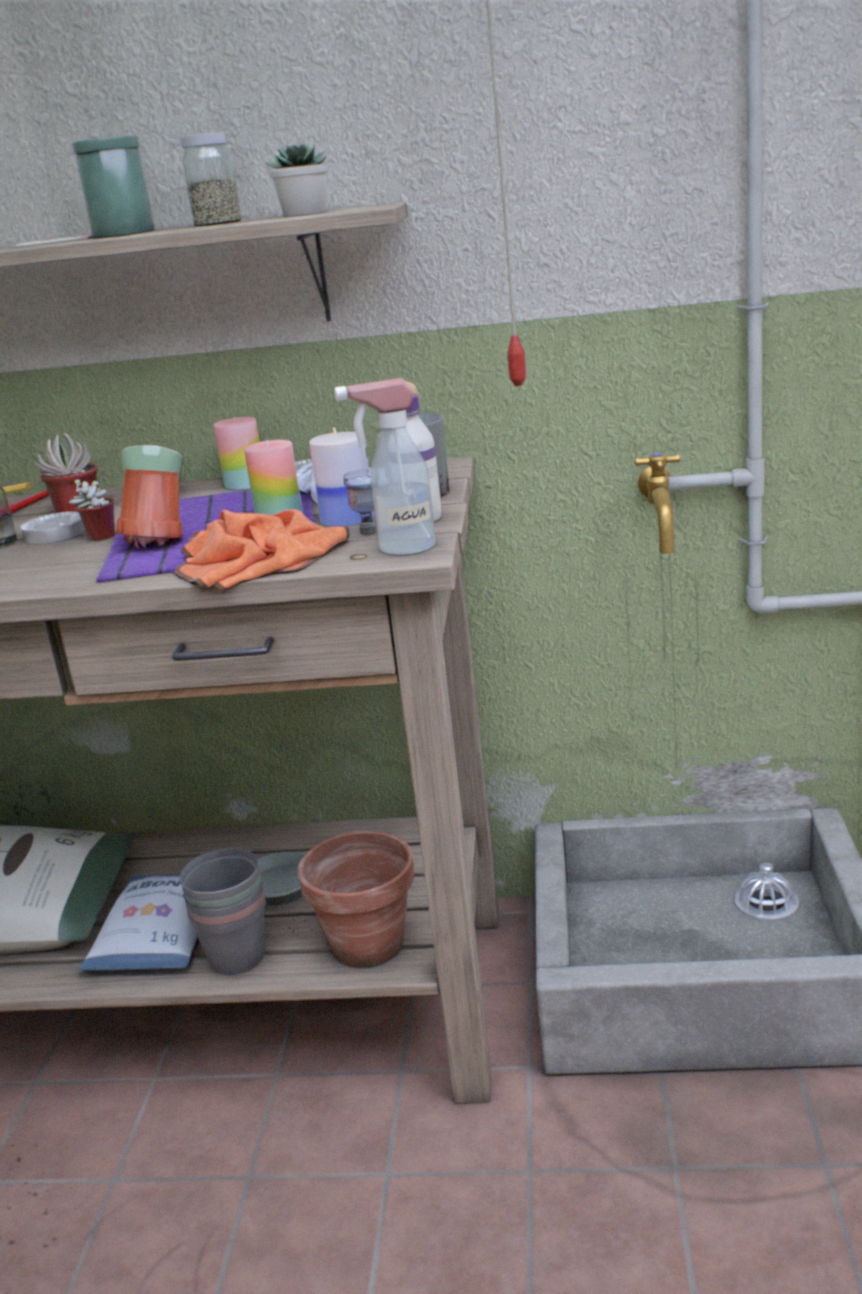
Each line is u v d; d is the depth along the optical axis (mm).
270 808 2187
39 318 1860
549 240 1759
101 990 1745
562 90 1678
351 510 1585
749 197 1692
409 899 1875
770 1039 1728
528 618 2000
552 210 1742
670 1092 1732
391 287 1802
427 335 1827
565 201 1736
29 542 1679
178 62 1700
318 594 1417
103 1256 1571
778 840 2088
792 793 2095
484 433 1881
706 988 1700
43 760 2182
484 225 1757
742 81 1657
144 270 1819
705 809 2121
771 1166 1591
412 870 1707
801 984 1686
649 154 1703
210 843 2099
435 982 1681
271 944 1804
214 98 1715
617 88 1672
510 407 1861
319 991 1697
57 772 2190
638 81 1666
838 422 1834
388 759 2128
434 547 1460
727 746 2069
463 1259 1508
